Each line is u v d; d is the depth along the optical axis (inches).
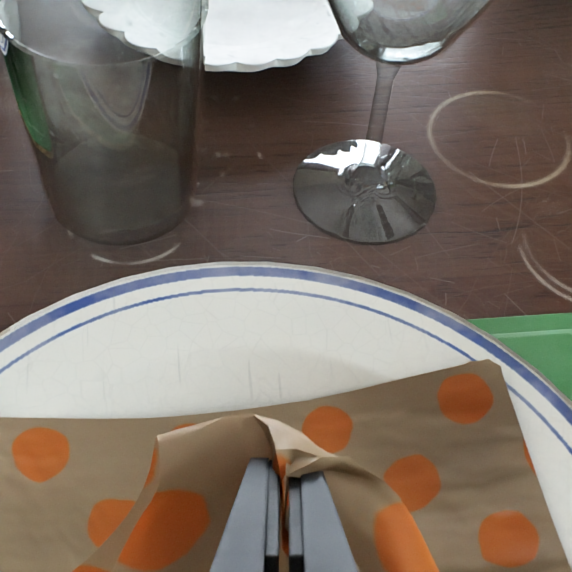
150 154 16.19
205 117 16.90
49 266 14.45
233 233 15.14
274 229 15.25
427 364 12.58
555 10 19.69
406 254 15.08
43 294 14.10
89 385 12.13
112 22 16.96
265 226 15.28
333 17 17.73
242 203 15.58
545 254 15.27
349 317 12.96
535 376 12.38
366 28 18.92
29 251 14.62
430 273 14.86
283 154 16.41
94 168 15.88
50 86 17.15
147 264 14.60
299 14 18.21
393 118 17.21
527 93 17.90
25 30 18.13
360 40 18.66
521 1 19.83
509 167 16.55
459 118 17.32
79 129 16.47
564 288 14.83
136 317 12.72
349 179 16.11
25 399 11.87
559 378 13.42
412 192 16.01
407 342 12.75
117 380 12.26
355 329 12.87
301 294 13.11
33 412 11.80
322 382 12.61
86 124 16.57
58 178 15.67
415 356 12.65
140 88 17.29
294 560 5.11
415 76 18.04
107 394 12.17
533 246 15.37
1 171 15.69
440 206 15.83
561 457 11.74
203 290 13.04
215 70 16.41
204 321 12.81
